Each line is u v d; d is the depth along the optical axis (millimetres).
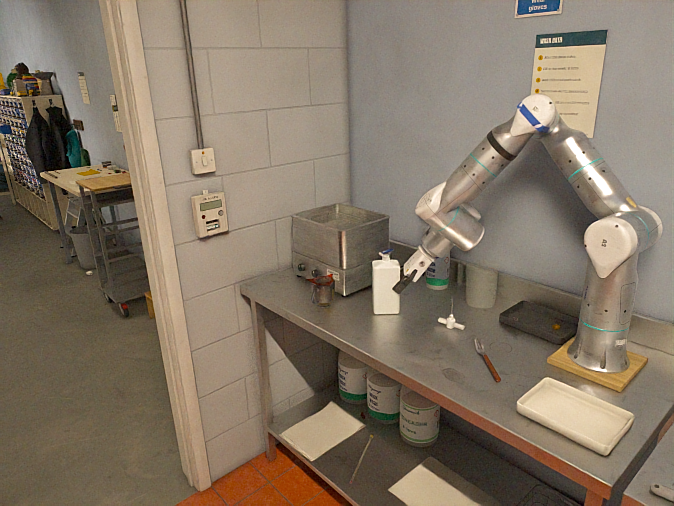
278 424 2277
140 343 3402
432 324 1676
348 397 2390
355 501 1859
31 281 4509
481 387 1341
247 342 2167
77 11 4523
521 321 1668
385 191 2190
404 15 1880
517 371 1406
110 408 2747
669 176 1365
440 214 1494
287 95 2001
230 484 2212
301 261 2032
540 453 1129
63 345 3411
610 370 1351
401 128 2031
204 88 1764
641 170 1413
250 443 2322
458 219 1507
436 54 1819
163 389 2896
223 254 1979
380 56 2017
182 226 1834
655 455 1092
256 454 2364
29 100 5357
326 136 2186
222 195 1875
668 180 1369
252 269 2091
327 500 2113
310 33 2003
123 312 3751
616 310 1305
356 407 2373
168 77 1671
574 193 1571
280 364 2329
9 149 6674
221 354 2089
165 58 1650
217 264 1972
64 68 5257
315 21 2006
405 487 1907
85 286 4361
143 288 3905
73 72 5063
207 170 1821
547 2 1484
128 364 3159
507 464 2006
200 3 1683
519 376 1383
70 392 2898
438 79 1840
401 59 1943
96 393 2881
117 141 4606
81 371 3102
